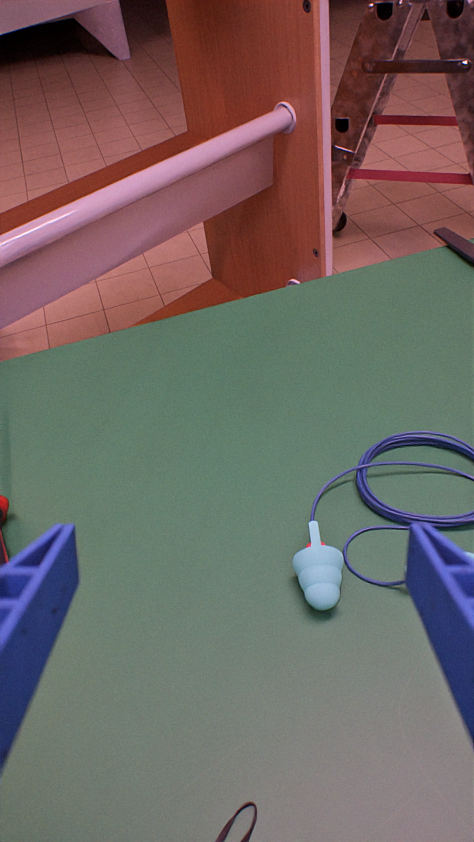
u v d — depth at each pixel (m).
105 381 0.540
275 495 0.430
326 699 0.328
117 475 0.459
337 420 0.475
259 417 0.487
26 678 0.100
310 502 0.422
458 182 1.452
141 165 1.219
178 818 0.296
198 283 1.974
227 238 1.426
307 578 0.354
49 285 0.959
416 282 0.596
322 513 0.414
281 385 0.511
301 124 1.080
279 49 1.026
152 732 0.326
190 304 1.493
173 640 0.361
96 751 0.322
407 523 0.400
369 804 0.291
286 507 0.421
